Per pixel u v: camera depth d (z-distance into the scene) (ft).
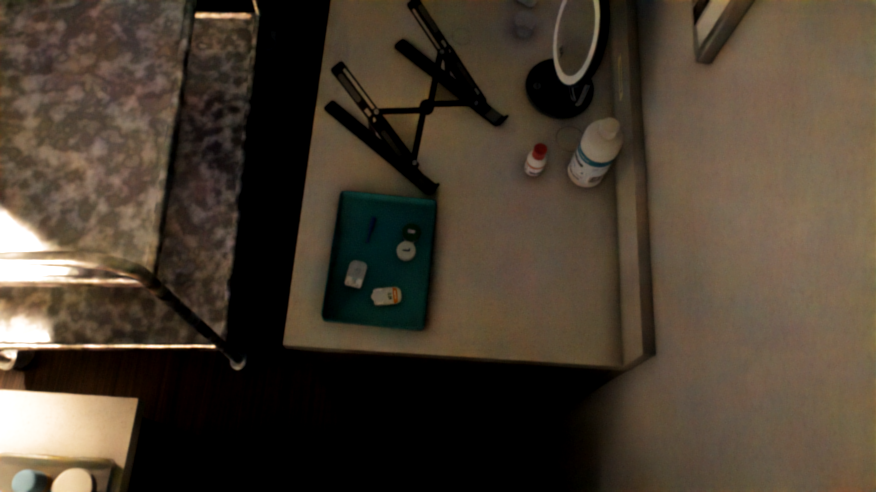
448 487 5.783
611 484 3.997
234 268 5.532
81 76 4.196
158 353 6.052
